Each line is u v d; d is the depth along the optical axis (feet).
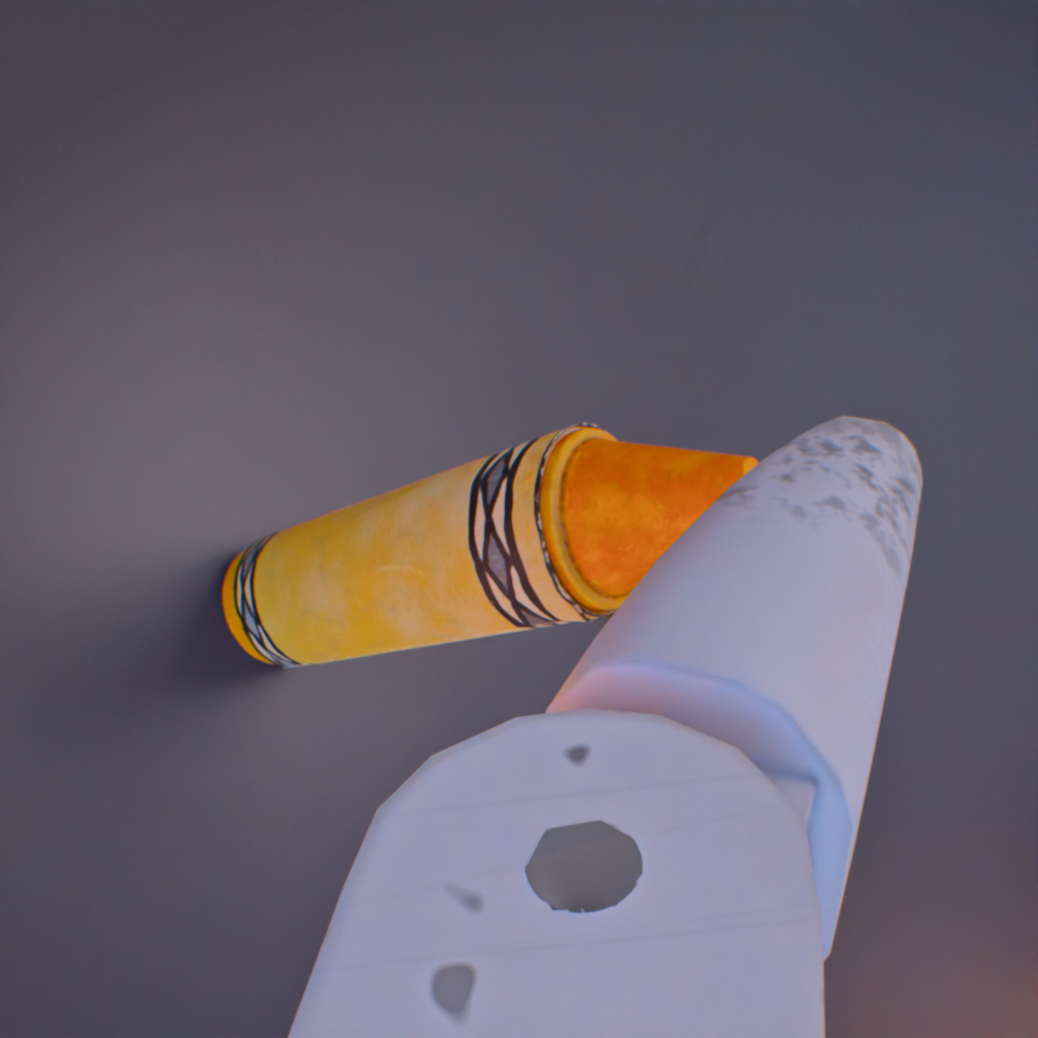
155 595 0.399
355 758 0.481
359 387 0.481
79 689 0.376
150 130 0.396
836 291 0.922
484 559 0.300
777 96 0.825
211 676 0.419
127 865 0.391
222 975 0.424
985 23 1.280
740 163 0.776
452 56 0.528
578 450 0.285
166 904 0.404
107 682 0.384
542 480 0.282
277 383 0.444
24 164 0.359
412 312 0.507
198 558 0.414
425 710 0.517
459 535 0.305
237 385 0.428
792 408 0.852
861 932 0.981
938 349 1.148
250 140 0.432
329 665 0.468
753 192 0.793
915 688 1.097
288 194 0.448
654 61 0.680
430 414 0.518
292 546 0.379
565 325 0.606
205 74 0.415
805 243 0.869
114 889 0.387
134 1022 0.394
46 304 0.365
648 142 0.675
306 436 0.457
